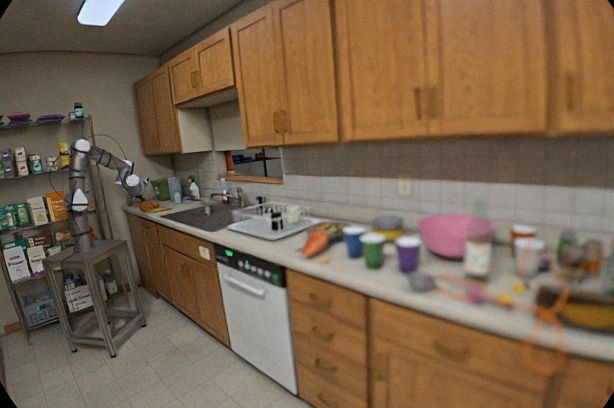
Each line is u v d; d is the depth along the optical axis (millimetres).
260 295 1575
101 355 2087
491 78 941
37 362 1958
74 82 2599
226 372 1906
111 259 2985
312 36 1384
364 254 1175
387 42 1153
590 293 800
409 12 1061
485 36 922
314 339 1353
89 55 2662
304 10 1382
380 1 1132
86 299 2532
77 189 1988
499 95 936
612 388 594
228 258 1707
